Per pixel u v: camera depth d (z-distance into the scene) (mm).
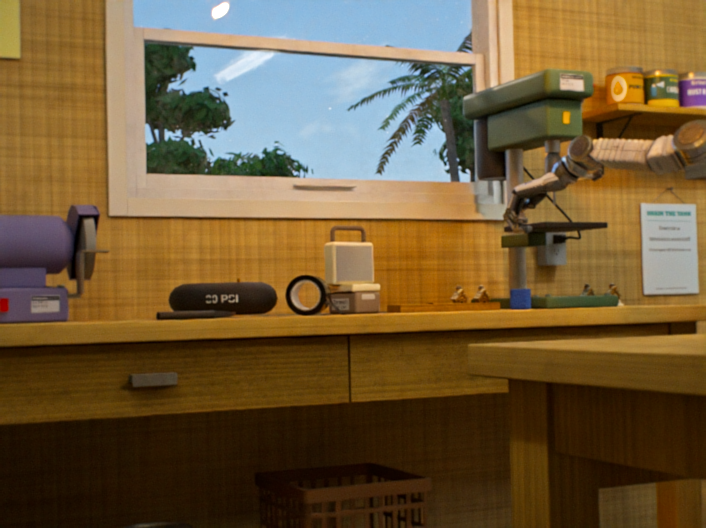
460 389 2638
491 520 3287
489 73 3349
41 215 2539
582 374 1263
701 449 1167
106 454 2833
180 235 2934
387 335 2564
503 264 3337
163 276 2911
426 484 2725
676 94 3437
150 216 2903
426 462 3206
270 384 2443
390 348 2566
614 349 1239
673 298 3594
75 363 2273
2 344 2175
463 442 3258
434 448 3218
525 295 2773
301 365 2475
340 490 2631
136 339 2284
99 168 2853
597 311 2756
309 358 2483
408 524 2711
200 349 2382
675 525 2885
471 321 2608
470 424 3270
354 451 3115
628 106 3272
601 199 3492
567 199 3440
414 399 3198
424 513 2729
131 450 2860
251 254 3012
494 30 3357
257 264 3018
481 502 3275
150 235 2901
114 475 2840
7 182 2759
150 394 2334
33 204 2782
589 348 1278
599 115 3353
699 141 2421
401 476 2856
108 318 2848
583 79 2917
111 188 2852
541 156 3407
